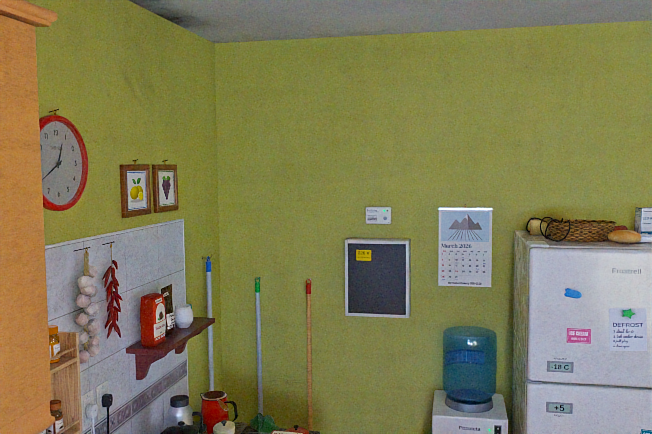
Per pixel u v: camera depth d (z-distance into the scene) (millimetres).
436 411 2642
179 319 2479
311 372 3046
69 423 1825
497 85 2793
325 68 2946
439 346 2941
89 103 2015
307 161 3000
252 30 2768
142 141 2357
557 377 2216
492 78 2795
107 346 2116
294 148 3008
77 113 1952
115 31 2165
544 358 2220
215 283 3084
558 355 2209
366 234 2970
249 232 3090
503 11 2466
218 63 3052
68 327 1902
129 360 2260
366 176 2947
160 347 2235
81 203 1976
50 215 1826
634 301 2142
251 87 3028
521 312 2459
